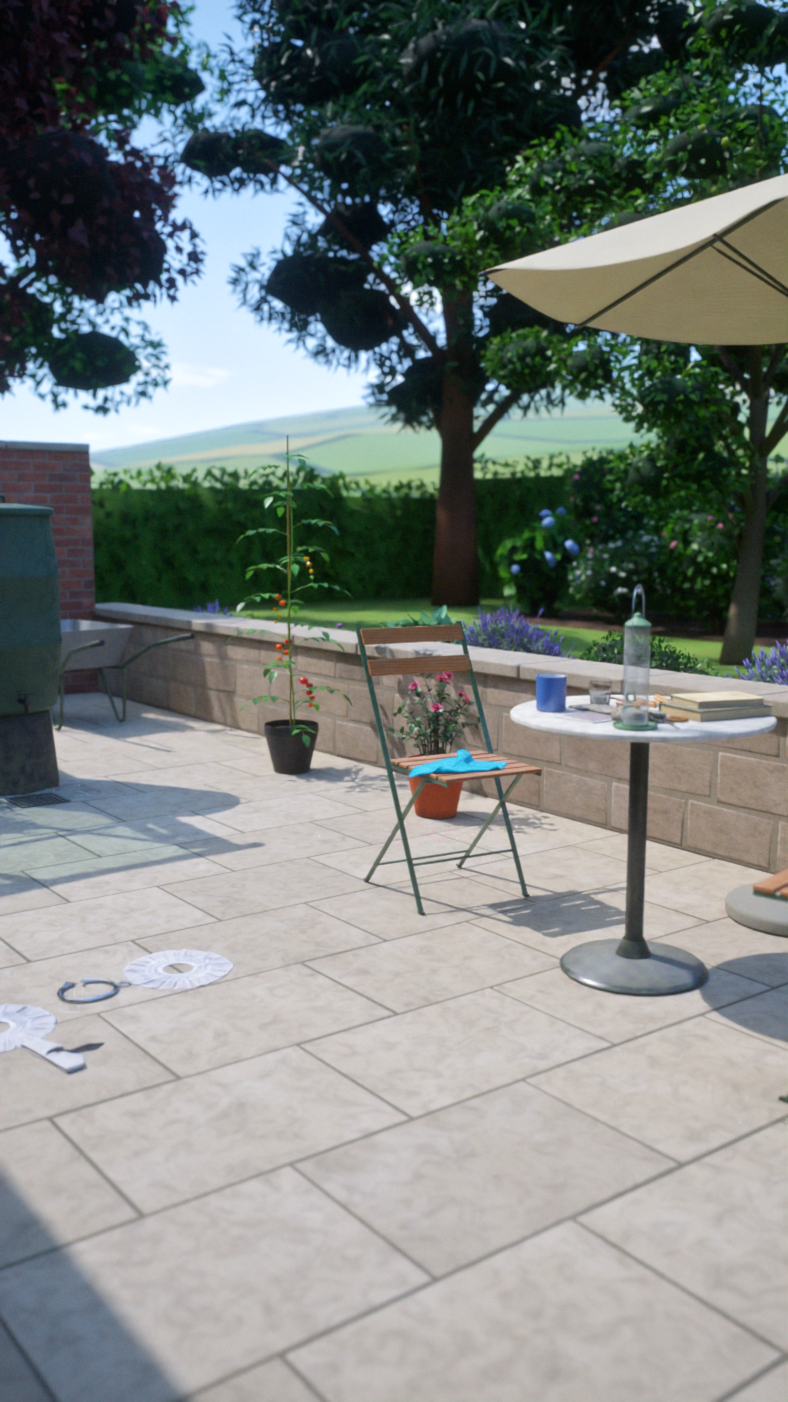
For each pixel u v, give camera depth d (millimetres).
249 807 5334
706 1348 1838
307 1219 2178
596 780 4988
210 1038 2943
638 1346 1843
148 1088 2686
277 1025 3019
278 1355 1825
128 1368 1794
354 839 4799
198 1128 2506
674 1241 2115
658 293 4182
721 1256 2071
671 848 4670
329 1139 2462
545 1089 2679
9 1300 1950
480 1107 2595
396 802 3965
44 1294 1966
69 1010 3112
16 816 5161
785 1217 2187
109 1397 1735
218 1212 2199
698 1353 1827
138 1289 1979
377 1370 1792
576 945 3597
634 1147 2430
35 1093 2656
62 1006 3138
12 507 5393
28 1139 2458
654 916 3863
